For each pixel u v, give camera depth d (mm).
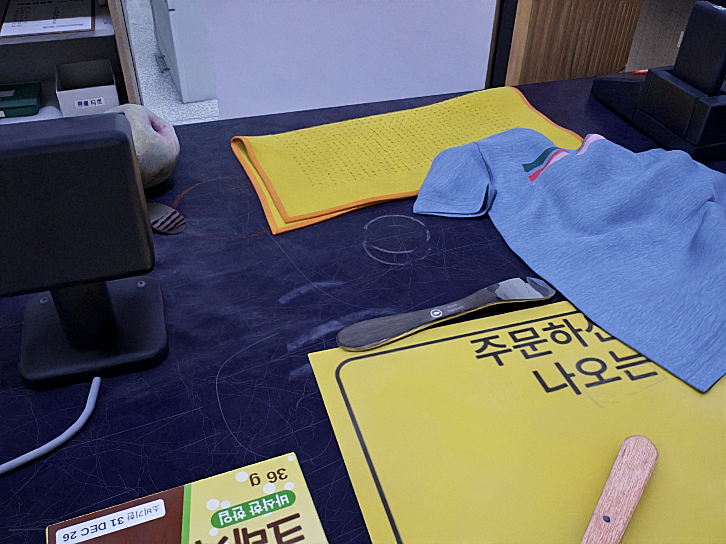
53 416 395
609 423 396
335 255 522
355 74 977
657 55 1343
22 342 426
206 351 439
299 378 421
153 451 377
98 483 360
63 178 348
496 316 468
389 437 386
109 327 421
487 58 844
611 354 441
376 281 498
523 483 363
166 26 2829
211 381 418
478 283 498
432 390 414
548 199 566
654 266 512
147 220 383
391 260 518
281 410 401
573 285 493
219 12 1072
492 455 377
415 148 651
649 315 459
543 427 393
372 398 408
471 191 584
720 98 613
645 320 458
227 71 1130
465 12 830
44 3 1800
